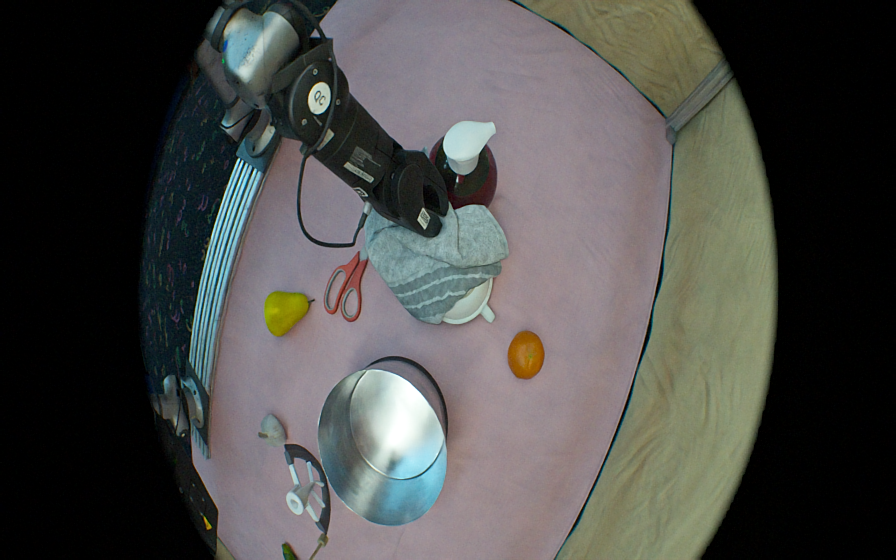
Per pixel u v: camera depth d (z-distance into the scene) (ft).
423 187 1.301
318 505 1.570
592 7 1.509
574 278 1.740
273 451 1.585
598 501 1.509
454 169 1.375
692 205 1.483
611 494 1.417
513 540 1.597
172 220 3.965
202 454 1.425
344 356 1.662
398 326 1.687
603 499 1.471
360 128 0.881
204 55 0.542
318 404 1.632
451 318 1.540
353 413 1.591
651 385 1.487
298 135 0.705
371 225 1.661
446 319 1.555
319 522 1.247
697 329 1.198
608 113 1.851
